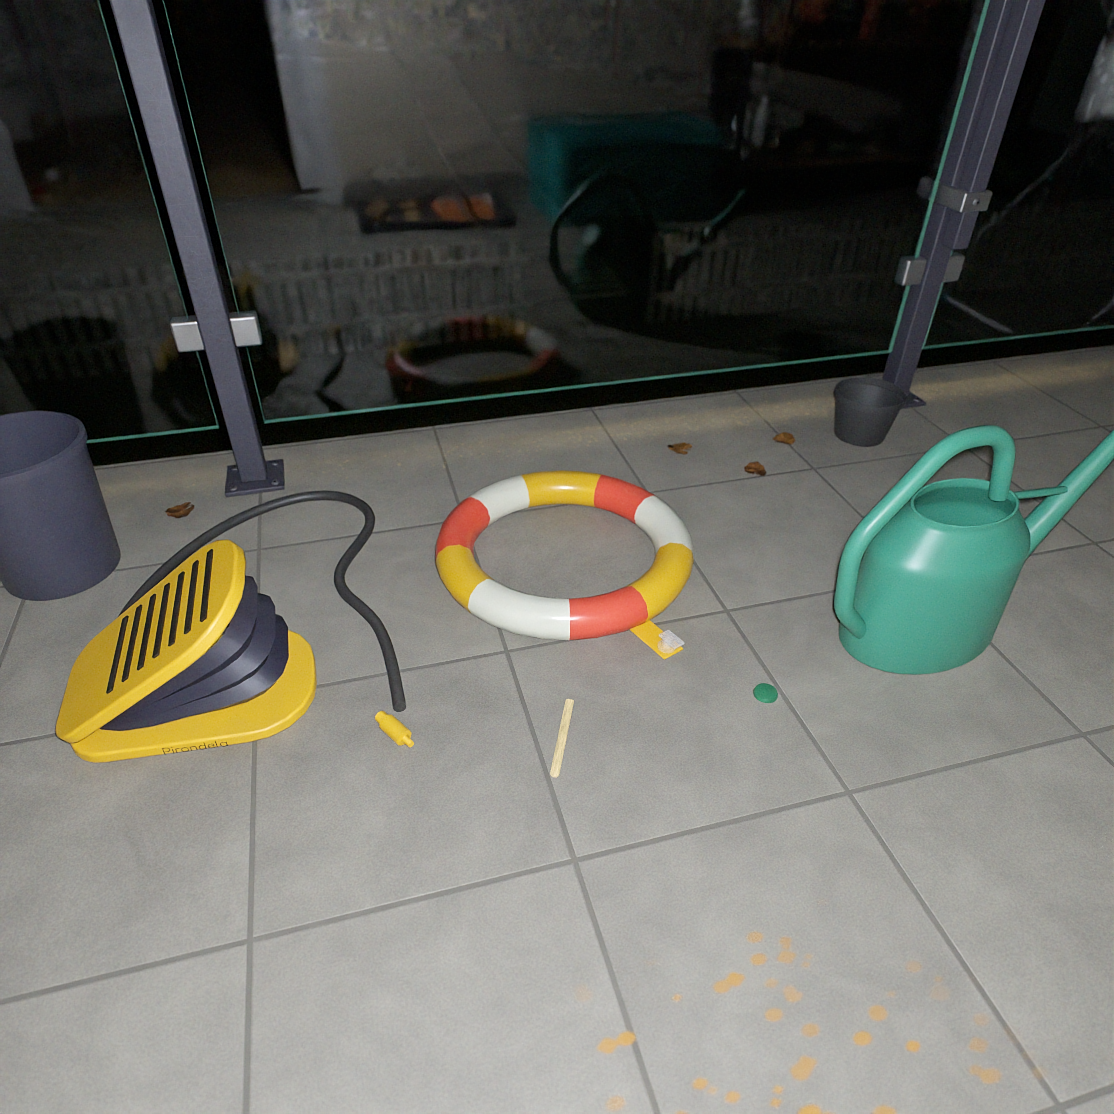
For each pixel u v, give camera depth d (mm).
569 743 889
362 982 683
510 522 1225
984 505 998
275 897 743
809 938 718
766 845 792
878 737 901
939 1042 651
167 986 679
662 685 960
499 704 933
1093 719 926
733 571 1136
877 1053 644
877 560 921
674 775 857
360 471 1336
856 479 1335
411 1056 639
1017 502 917
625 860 777
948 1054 644
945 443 835
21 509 972
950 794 842
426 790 838
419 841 791
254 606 872
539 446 1409
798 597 1092
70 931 715
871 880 763
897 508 848
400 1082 624
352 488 1295
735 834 801
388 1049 642
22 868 763
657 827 806
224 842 787
